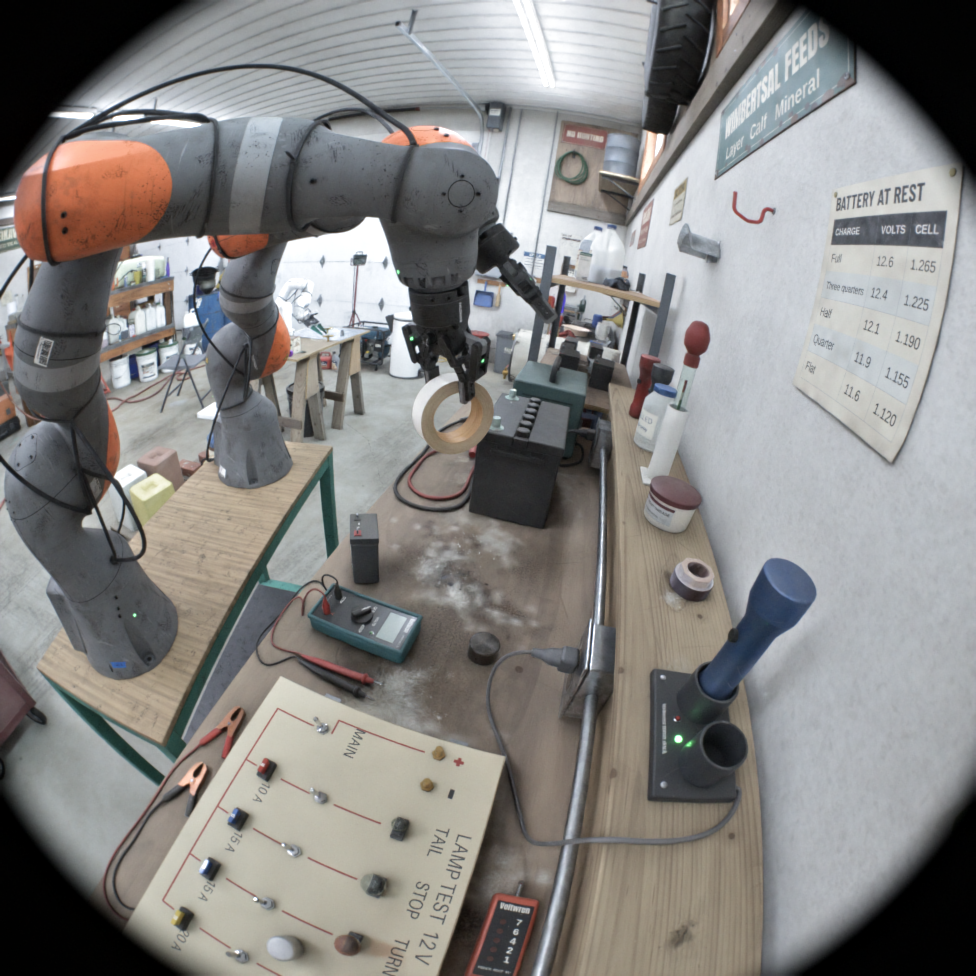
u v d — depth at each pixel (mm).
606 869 217
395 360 4420
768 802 269
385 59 2457
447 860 304
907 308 217
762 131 493
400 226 381
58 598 438
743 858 207
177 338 5775
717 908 169
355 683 536
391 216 331
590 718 442
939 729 119
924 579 186
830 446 364
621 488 736
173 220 242
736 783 277
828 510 350
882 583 238
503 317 5233
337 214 322
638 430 906
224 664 1119
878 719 185
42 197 122
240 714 436
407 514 900
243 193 265
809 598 244
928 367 197
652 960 139
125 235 215
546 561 831
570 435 1181
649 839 229
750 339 636
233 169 241
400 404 3849
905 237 198
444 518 907
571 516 980
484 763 415
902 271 215
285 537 2082
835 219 321
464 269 442
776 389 521
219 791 305
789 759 275
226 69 217
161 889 173
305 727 412
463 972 211
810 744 255
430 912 248
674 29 660
